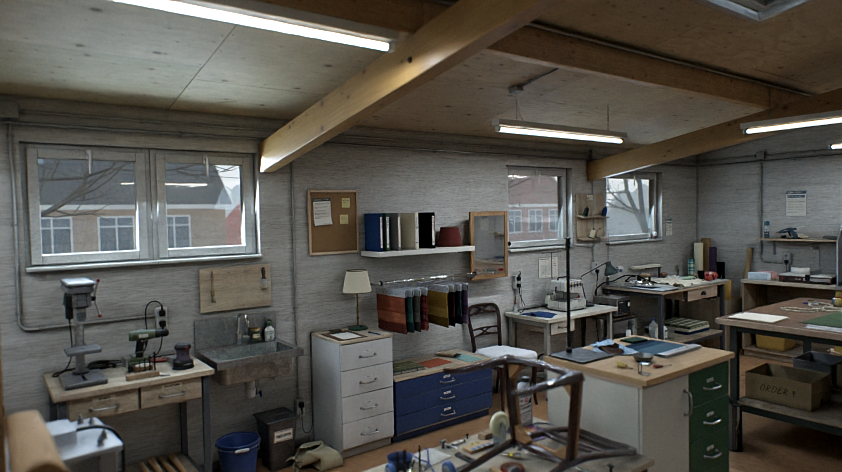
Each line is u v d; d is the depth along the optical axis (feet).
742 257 24.409
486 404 16.323
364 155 15.537
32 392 11.226
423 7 8.881
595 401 10.240
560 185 20.735
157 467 11.710
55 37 8.977
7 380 10.989
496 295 18.579
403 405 14.606
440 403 15.324
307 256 14.601
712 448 10.927
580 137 15.448
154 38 9.353
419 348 16.773
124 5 8.294
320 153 14.759
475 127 16.889
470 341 17.951
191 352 12.966
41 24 8.558
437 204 17.062
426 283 16.014
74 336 10.848
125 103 11.959
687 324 22.361
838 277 20.260
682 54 12.911
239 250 13.740
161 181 12.683
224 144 13.307
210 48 9.923
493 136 18.185
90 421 8.340
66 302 10.297
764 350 22.111
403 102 13.905
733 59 13.656
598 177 20.770
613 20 10.702
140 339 11.333
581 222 20.984
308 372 14.685
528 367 19.276
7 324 10.969
